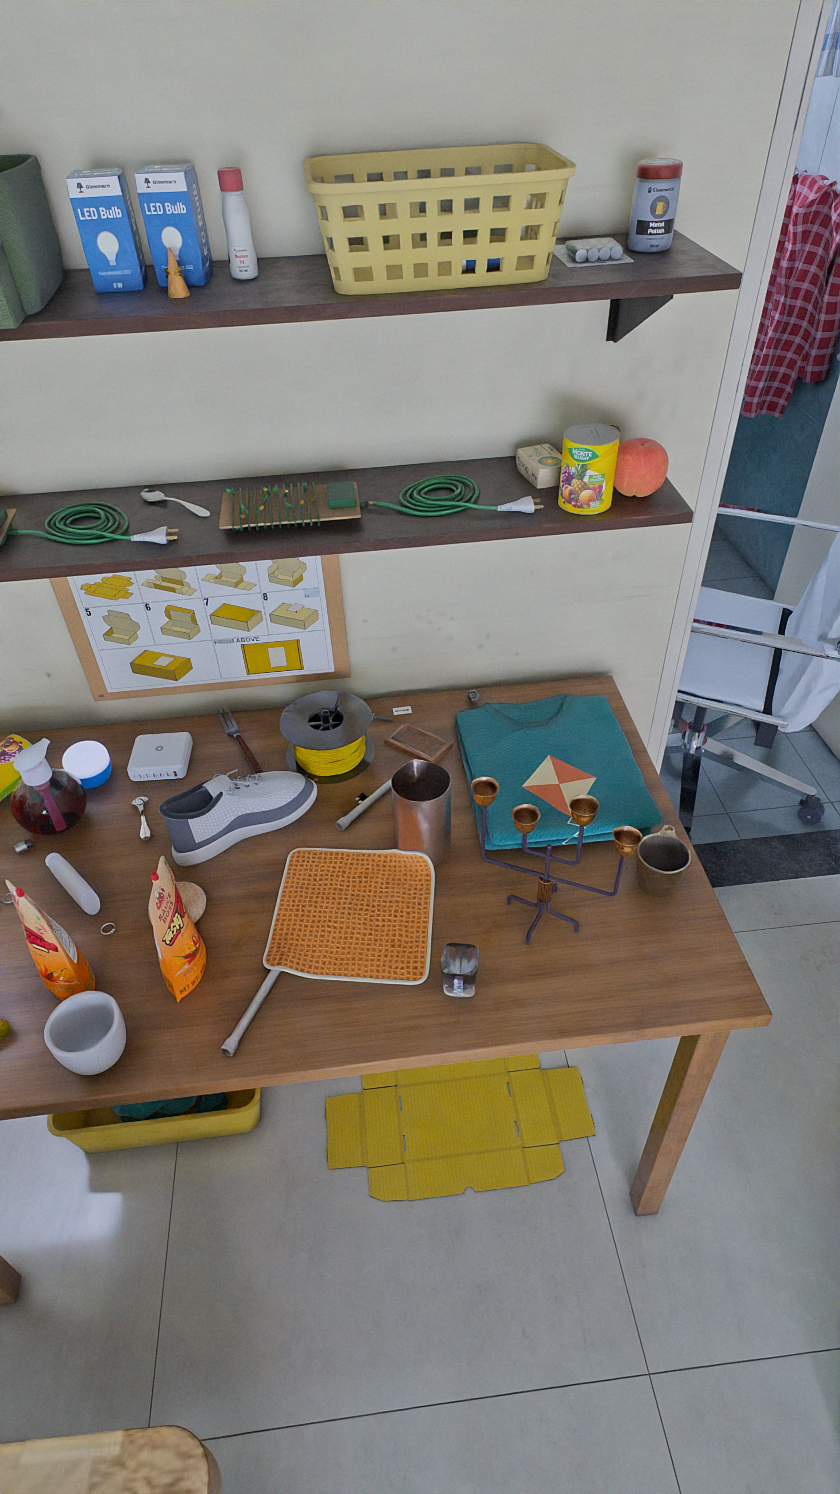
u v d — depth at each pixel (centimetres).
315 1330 152.1
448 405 130.9
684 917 123.8
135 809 144.2
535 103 107.4
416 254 97.6
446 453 135.9
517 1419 142.0
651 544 151.1
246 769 150.6
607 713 152.0
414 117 107.0
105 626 148.7
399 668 163.1
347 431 131.8
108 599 145.2
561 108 108.1
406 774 130.0
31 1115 107.8
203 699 162.9
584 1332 150.5
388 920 124.9
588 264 106.0
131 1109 174.8
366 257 97.3
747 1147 172.7
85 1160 175.5
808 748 258.9
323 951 121.3
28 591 144.0
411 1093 182.9
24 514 127.7
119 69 101.1
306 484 127.5
